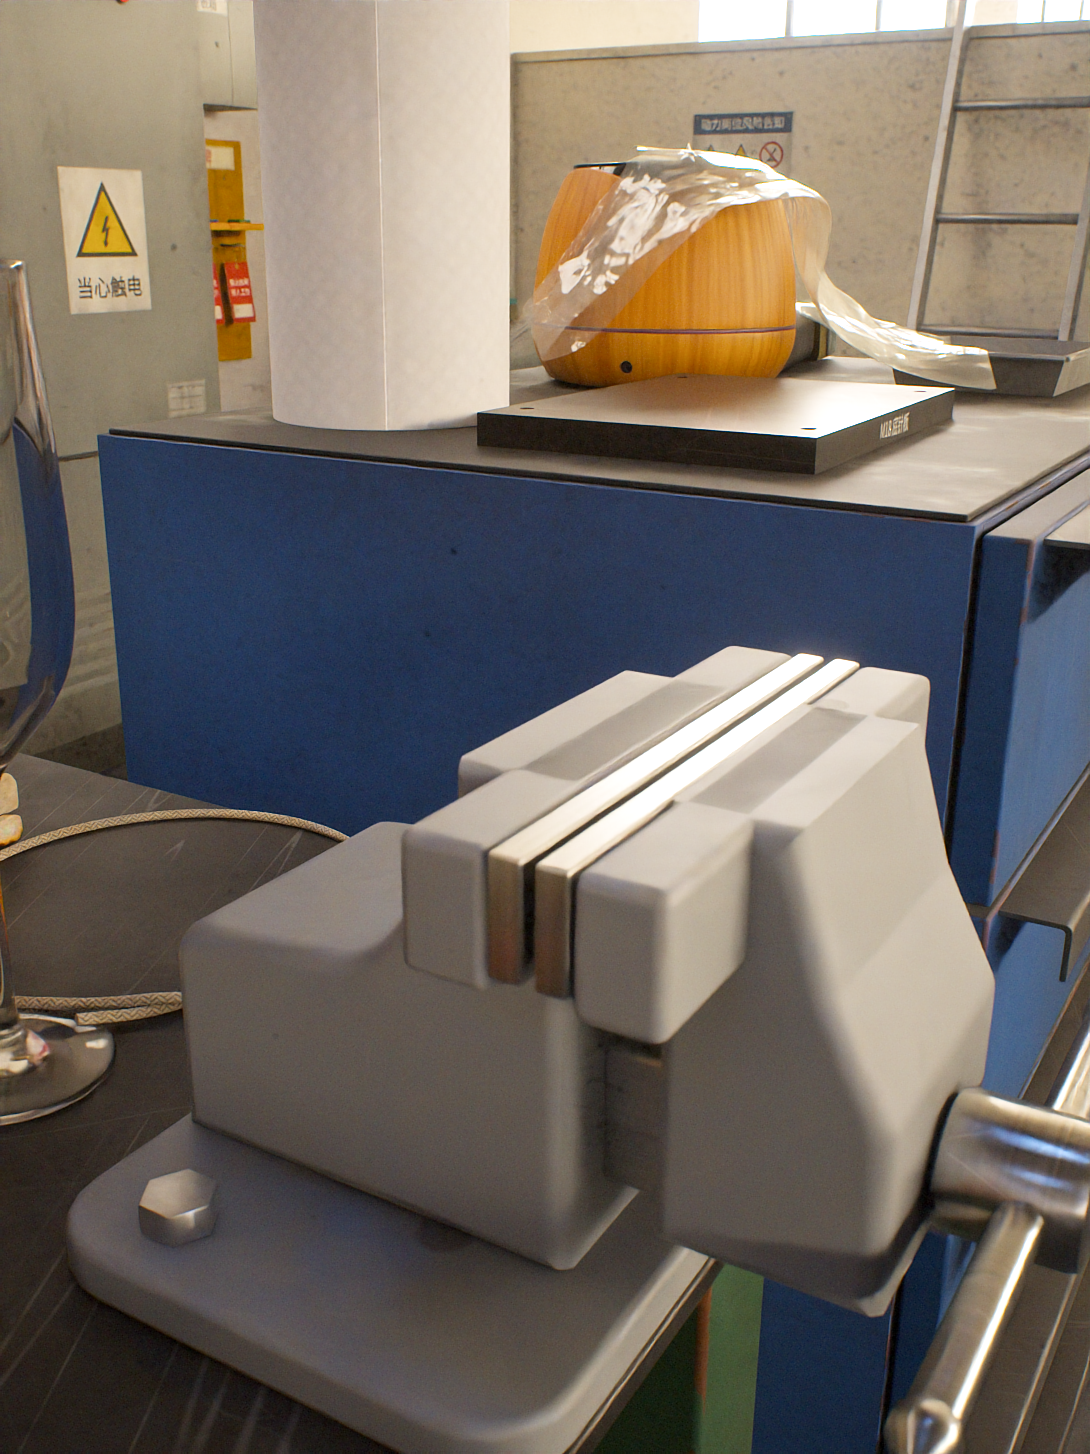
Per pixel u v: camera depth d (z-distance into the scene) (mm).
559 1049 289
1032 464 623
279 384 732
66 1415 287
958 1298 250
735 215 849
